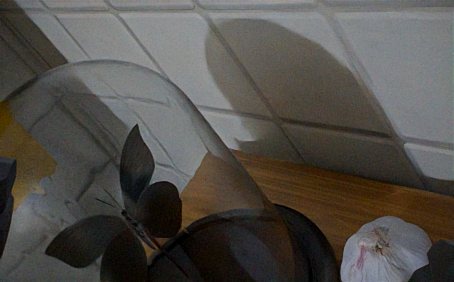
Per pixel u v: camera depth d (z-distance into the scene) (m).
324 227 0.447
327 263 0.405
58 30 0.641
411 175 0.462
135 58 0.585
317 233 0.426
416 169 0.452
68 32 0.630
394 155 0.455
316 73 0.433
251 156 0.538
